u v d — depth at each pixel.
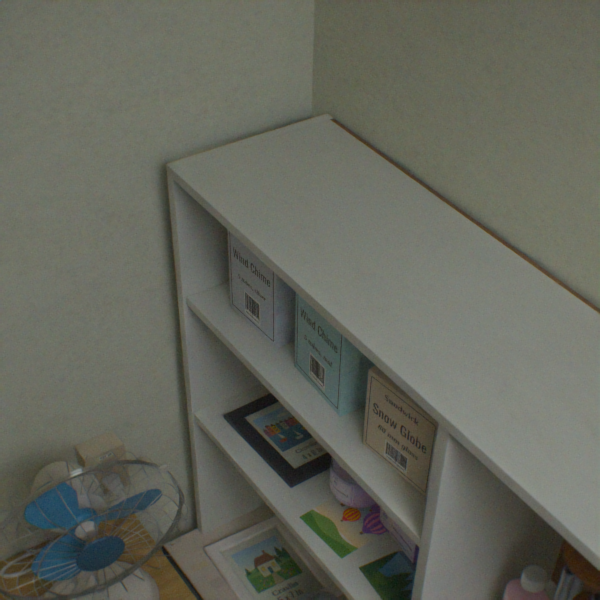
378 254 1.365
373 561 1.630
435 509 1.261
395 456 1.395
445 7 1.313
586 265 1.285
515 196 1.344
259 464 1.775
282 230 1.402
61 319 1.649
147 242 1.651
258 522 2.134
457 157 1.411
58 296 1.618
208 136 1.590
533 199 1.318
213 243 1.640
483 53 1.289
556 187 1.275
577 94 1.187
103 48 1.403
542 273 1.340
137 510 1.597
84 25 1.368
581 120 1.197
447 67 1.355
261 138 1.573
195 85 1.521
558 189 1.273
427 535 1.305
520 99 1.267
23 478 1.820
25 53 1.347
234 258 1.577
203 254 1.643
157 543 1.675
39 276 1.575
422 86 1.414
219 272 1.686
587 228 1.258
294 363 1.567
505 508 1.364
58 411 1.768
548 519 1.062
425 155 1.469
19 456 1.782
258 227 1.406
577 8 1.138
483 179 1.384
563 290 1.315
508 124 1.302
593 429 1.140
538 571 1.387
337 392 1.463
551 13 1.171
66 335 1.675
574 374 1.203
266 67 1.571
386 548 1.650
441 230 1.406
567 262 1.312
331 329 1.406
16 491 1.830
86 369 1.745
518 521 1.412
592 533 1.036
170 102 1.515
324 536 1.664
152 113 1.509
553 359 1.221
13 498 1.837
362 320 1.268
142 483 2.008
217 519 2.105
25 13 1.314
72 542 1.673
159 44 1.447
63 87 1.406
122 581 1.748
